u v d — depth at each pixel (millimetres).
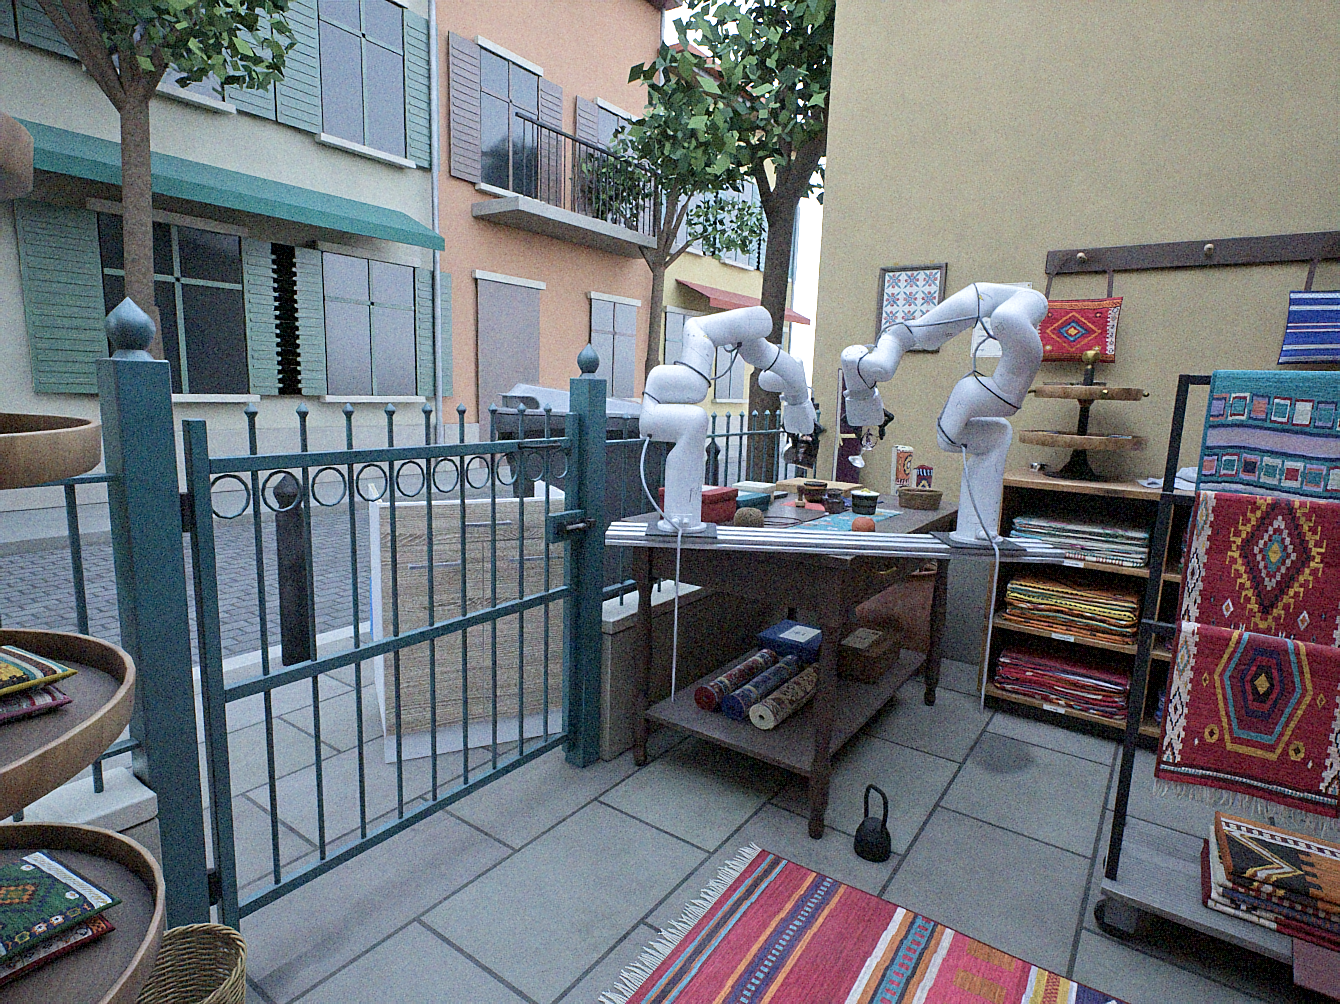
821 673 1877
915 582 3004
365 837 1682
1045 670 2654
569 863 1818
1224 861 1530
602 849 1876
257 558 1409
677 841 1920
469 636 2284
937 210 3121
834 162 3356
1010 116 2923
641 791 2149
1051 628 2618
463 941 1555
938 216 3121
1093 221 2800
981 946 1585
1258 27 2469
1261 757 1427
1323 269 2442
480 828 1946
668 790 2159
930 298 3169
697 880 1771
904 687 2975
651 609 2225
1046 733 2612
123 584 1237
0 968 720
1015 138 2922
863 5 3205
